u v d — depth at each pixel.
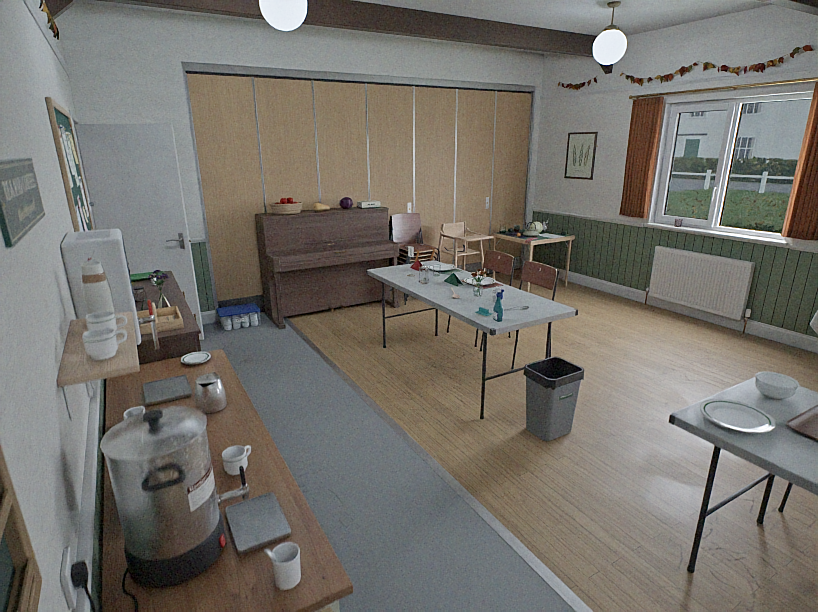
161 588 1.251
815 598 2.068
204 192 5.046
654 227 5.673
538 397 3.131
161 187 4.406
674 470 2.886
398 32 4.406
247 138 5.114
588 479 2.815
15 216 1.088
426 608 2.038
